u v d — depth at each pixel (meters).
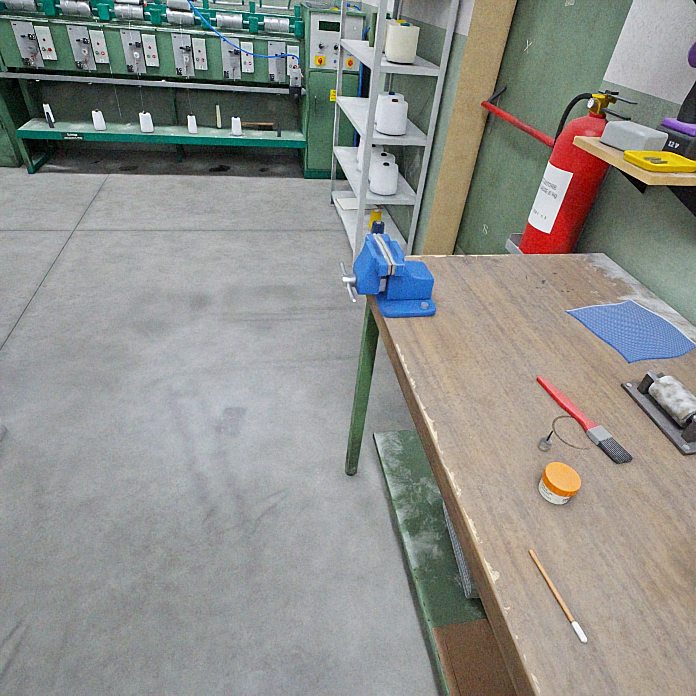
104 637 1.259
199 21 3.618
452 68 2.276
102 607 1.316
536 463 0.721
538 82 1.942
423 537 1.354
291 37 3.646
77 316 2.337
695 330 1.063
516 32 2.079
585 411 0.822
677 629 0.545
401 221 3.182
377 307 1.038
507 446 0.743
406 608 1.384
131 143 4.313
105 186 3.642
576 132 1.226
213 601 1.353
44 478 1.616
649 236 1.193
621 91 1.258
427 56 2.580
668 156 0.981
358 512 1.619
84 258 2.776
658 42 1.138
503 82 2.205
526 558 0.598
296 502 1.628
